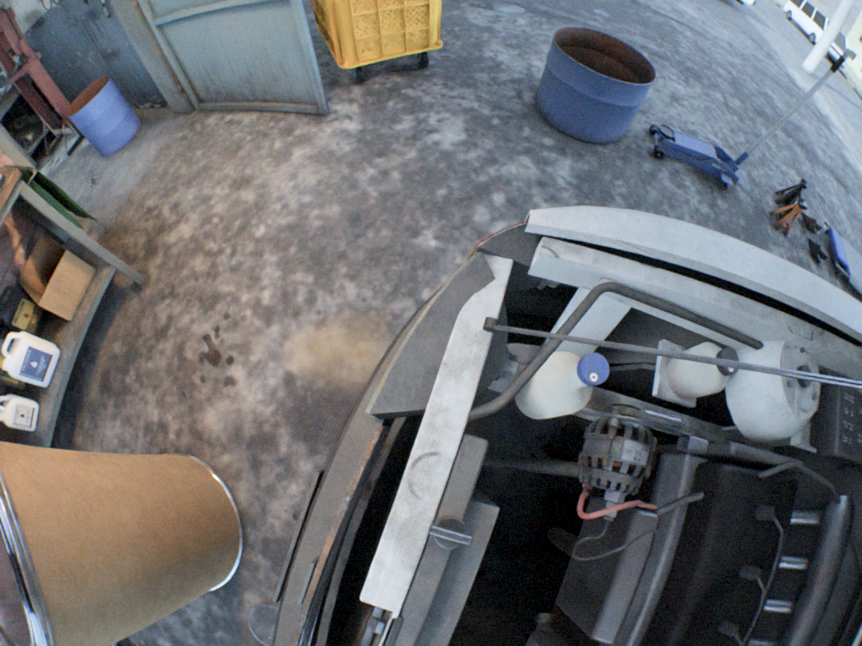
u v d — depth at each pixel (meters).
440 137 1.623
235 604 0.953
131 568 0.505
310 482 1.123
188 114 1.748
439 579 0.451
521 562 1.046
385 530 0.470
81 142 1.771
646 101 1.838
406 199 1.493
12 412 0.754
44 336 1.019
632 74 1.510
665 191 1.569
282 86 1.546
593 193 1.534
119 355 1.243
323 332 1.297
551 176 1.560
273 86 1.551
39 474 0.399
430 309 0.570
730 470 0.437
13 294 0.841
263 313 1.317
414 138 1.618
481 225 1.455
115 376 1.211
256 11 1.097
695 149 1.529
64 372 0.976
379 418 0.672
